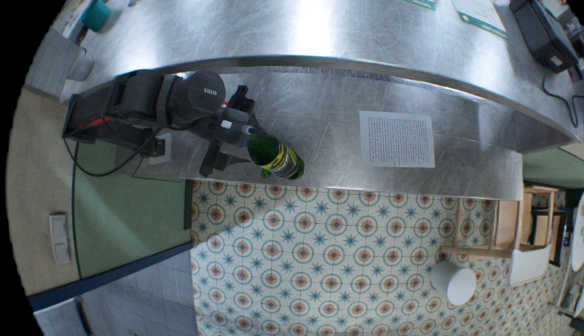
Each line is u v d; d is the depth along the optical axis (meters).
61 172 0.452
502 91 0.324
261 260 1.608
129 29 0.325
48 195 0.377
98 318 1.559
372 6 0.327
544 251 0.865
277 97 0.732
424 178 0.726
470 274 1.310
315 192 1.626
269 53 0.322
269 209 1.620
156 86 0.267
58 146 0.419
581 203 0.884
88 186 0.621
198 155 0.724
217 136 0.327
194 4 0.326
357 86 0.734
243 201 1.621
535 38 0.282
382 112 0.732
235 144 0.325
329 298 1.601
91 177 0.638
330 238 1.616
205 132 0.362
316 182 0.723
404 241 1.618
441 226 1.622
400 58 0.323
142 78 0.243
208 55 0.322
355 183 0.724
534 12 0.234
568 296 1.488
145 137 0.564
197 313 1.589
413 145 0.729
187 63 0.324
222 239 1.611
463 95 0.737
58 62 0.245
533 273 0.861
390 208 1.625
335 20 0.325
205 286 1.597
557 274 1.608
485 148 0.731
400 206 1.626
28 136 0.222
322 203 1.623
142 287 1.589
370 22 0.325
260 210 1.619
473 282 1.308
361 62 0.326
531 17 0.258
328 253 1.613
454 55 0.325
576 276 1.604
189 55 0.322
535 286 1.604
